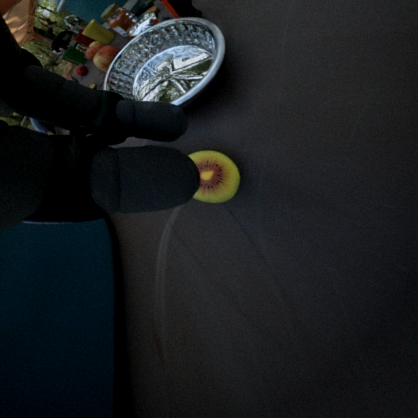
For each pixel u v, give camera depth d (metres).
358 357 0.057
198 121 0.135
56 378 0.078
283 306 0.063
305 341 0.061
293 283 0.062
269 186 0.069
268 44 0.104
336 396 0.059
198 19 0.123
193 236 0.082
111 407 0.087
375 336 0.056
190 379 0.078
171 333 0.083
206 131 0.123
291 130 0.073
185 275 0.081
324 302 0.059
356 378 0.058
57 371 0.079
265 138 0.081
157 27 0.182
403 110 0.061
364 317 0.057
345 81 0.070
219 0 0.173
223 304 0.072
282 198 0.066
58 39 2.337
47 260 0.089
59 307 0.083
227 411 0.071
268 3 0.118
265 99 0.093
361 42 0.074
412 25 0.071
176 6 0.173
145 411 0.088
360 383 0.058
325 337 0.060
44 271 0.086
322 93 0.072
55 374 0.078
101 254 0.103
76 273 0.091
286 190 0.066
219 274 0.073
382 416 0.057
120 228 0.124
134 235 0.110
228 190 0.067
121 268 0.108
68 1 0.426
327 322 0.059
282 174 0.068
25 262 0.086
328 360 0.060
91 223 0.122
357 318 0.057
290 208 0.064
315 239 0.060
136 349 0.093
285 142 0.072
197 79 0.154
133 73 0.246
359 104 0.065
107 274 0.099
